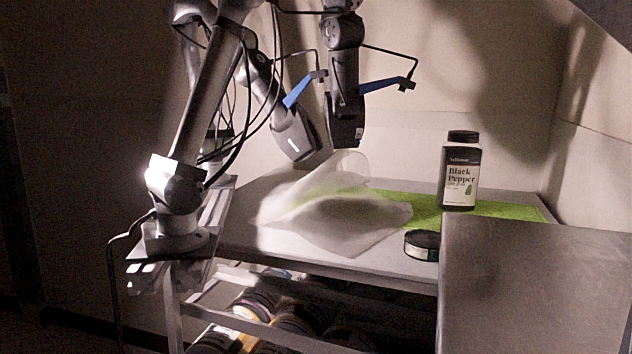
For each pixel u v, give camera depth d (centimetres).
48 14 164.3
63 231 193.3
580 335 30.2
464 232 50.1
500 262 42.1
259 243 79.2
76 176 181.6
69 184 184.3
